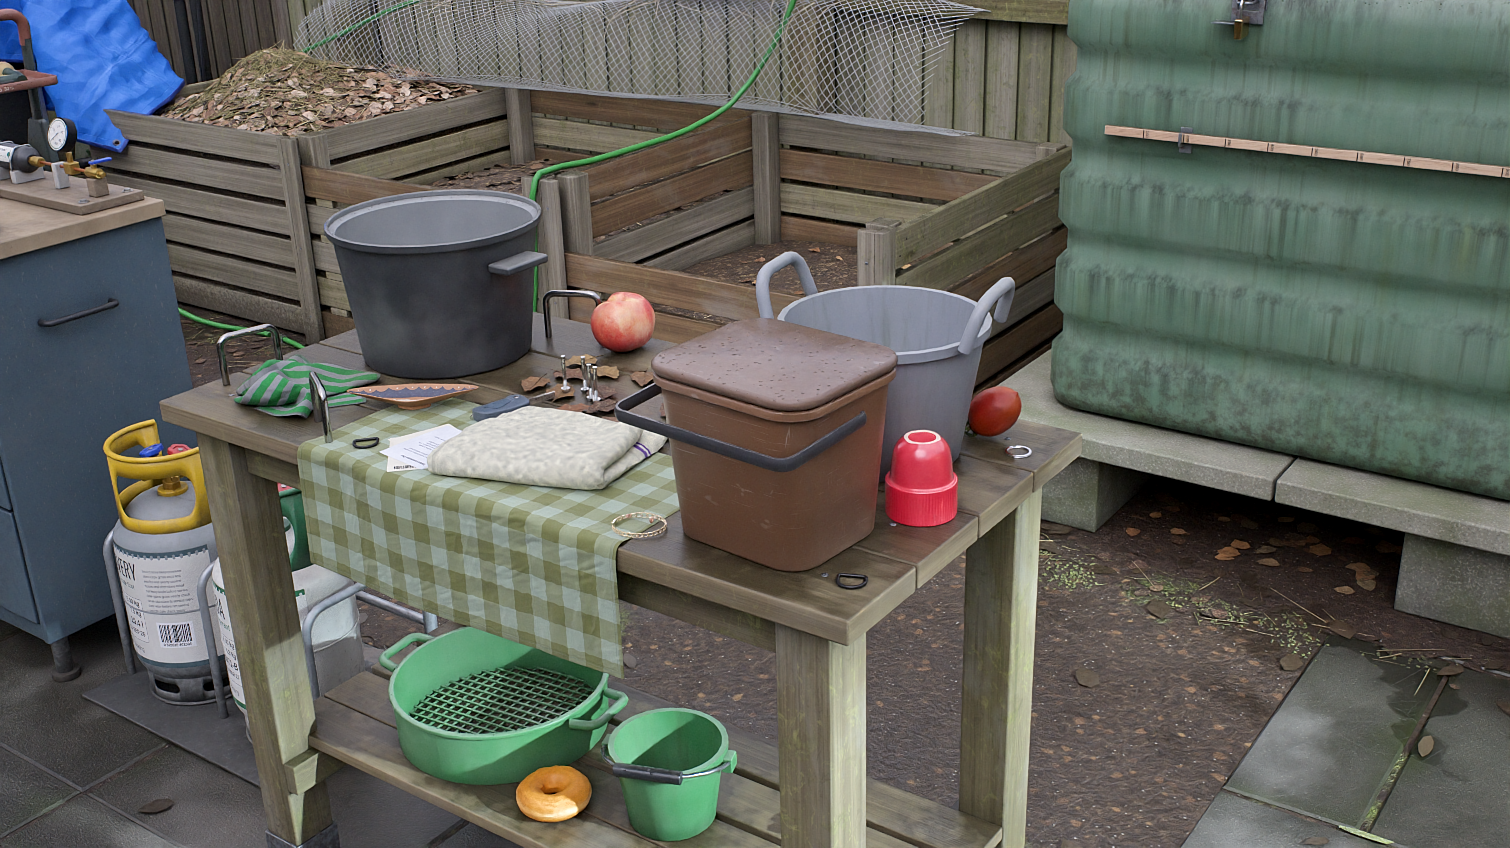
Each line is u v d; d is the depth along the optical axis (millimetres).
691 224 4453
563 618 1746
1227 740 2676
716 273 4382
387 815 2549
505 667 2461
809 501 1562
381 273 2071
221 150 4675
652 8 4966
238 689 2665
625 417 1598
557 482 1789
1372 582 3161
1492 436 2881
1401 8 2732
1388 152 2815
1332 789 2539
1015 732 2029
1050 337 4271
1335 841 2418
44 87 5045
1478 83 2710
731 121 4536
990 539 1921
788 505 1560
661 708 2347
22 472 2774
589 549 1683
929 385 1732
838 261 4406
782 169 4655
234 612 2214
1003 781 2040
